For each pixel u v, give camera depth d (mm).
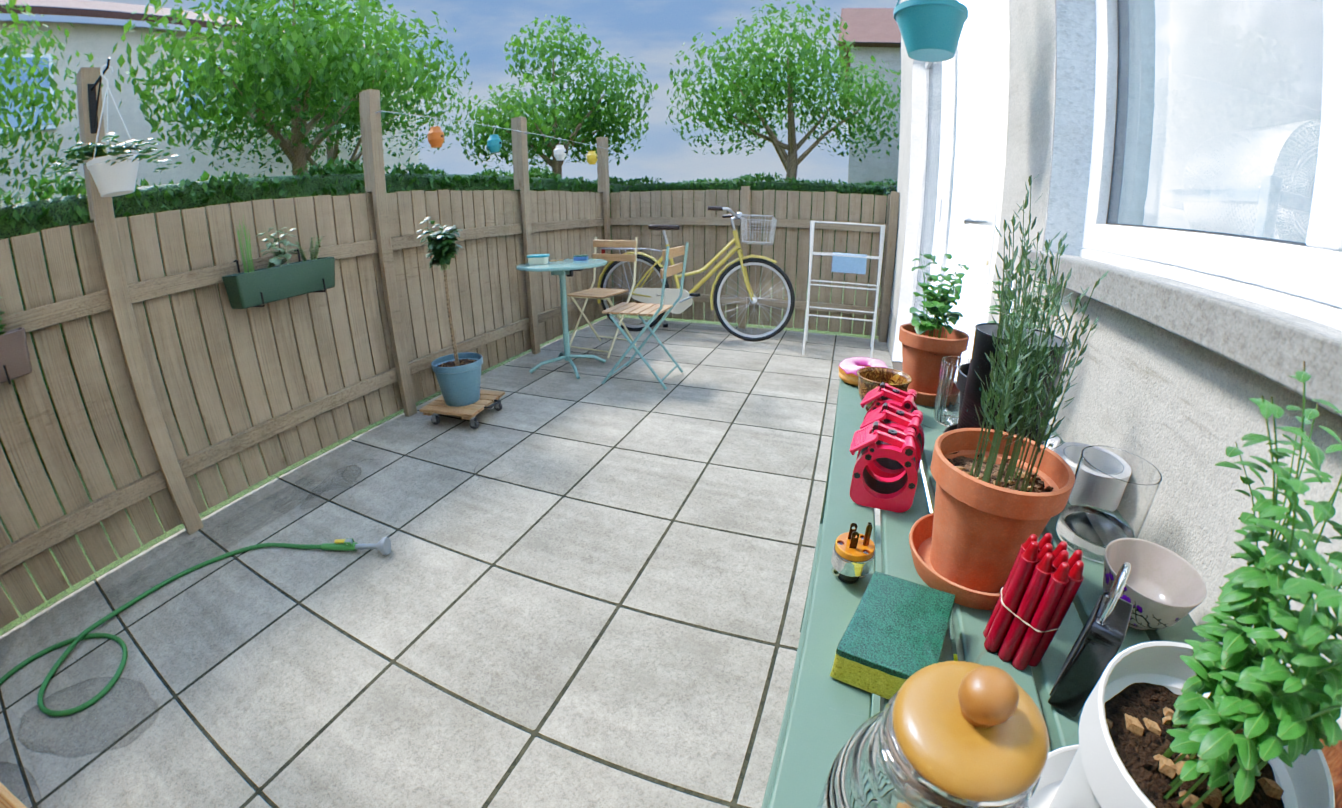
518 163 3272
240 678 974
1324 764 86
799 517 1730
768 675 1103
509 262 3415
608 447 2281
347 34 3414
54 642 892
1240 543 118
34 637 879
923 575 401
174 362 1462
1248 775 89
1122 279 477
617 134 8792
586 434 2414
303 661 1065
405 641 1178
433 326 2818
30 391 968
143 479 1349
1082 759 151
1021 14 825
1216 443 327
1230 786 108
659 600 1364
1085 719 163
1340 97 190
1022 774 125
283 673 1018
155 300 1360
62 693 757
